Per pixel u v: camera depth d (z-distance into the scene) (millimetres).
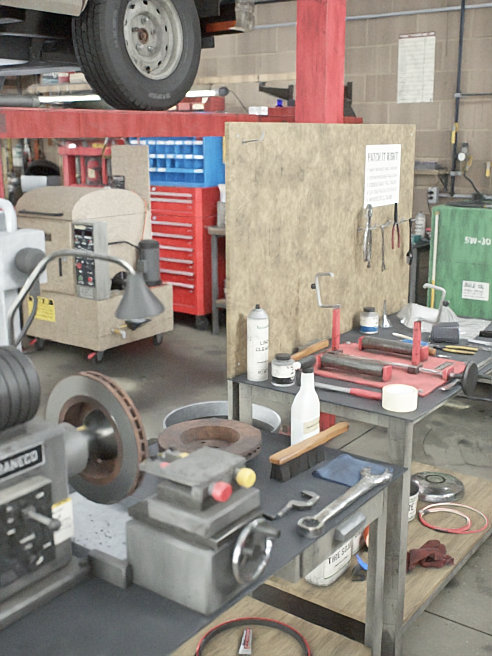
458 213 5028
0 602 1486
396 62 5790
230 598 1533
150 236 6293
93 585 1595
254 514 1561
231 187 2393
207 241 6673
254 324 2468
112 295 5809
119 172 6359
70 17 3992
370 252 3080
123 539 1772
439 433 4494
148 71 3886
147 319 5925
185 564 1491
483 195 5578
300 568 1816
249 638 2295
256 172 2485
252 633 2348
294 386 2458
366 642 2292
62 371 5679
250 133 2432
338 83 4047
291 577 1811
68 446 1605
